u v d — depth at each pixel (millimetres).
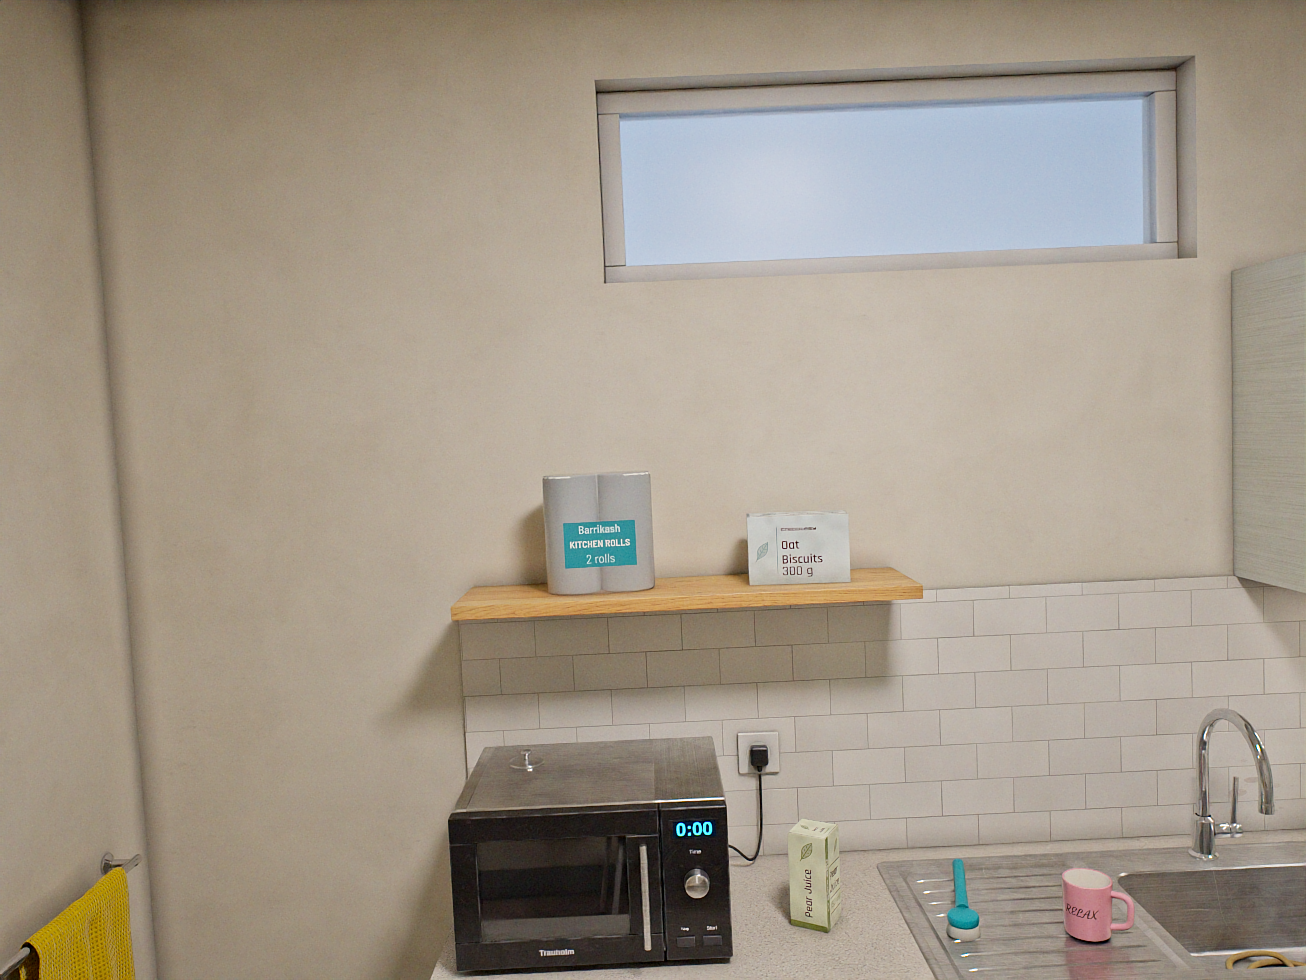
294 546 2012
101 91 1950
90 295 1930
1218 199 1992
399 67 1955
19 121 1731
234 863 2052
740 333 1997
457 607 1791
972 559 2032
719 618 2024
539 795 1701
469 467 2007
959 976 1578
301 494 2006
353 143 1963
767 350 2000
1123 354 2010
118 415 1991
